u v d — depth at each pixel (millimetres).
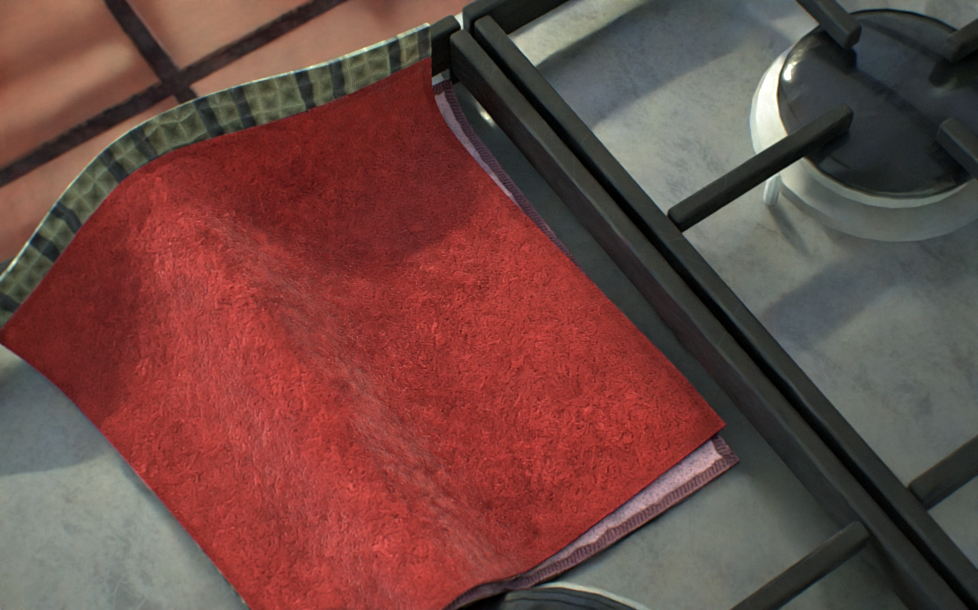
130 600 563
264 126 608
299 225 618
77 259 590
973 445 545
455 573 522
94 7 1814
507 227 626
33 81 1765
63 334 597
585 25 682
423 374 595
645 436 583
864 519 533
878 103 630
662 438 583
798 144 606
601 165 604
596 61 672
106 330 597
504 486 573
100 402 594
